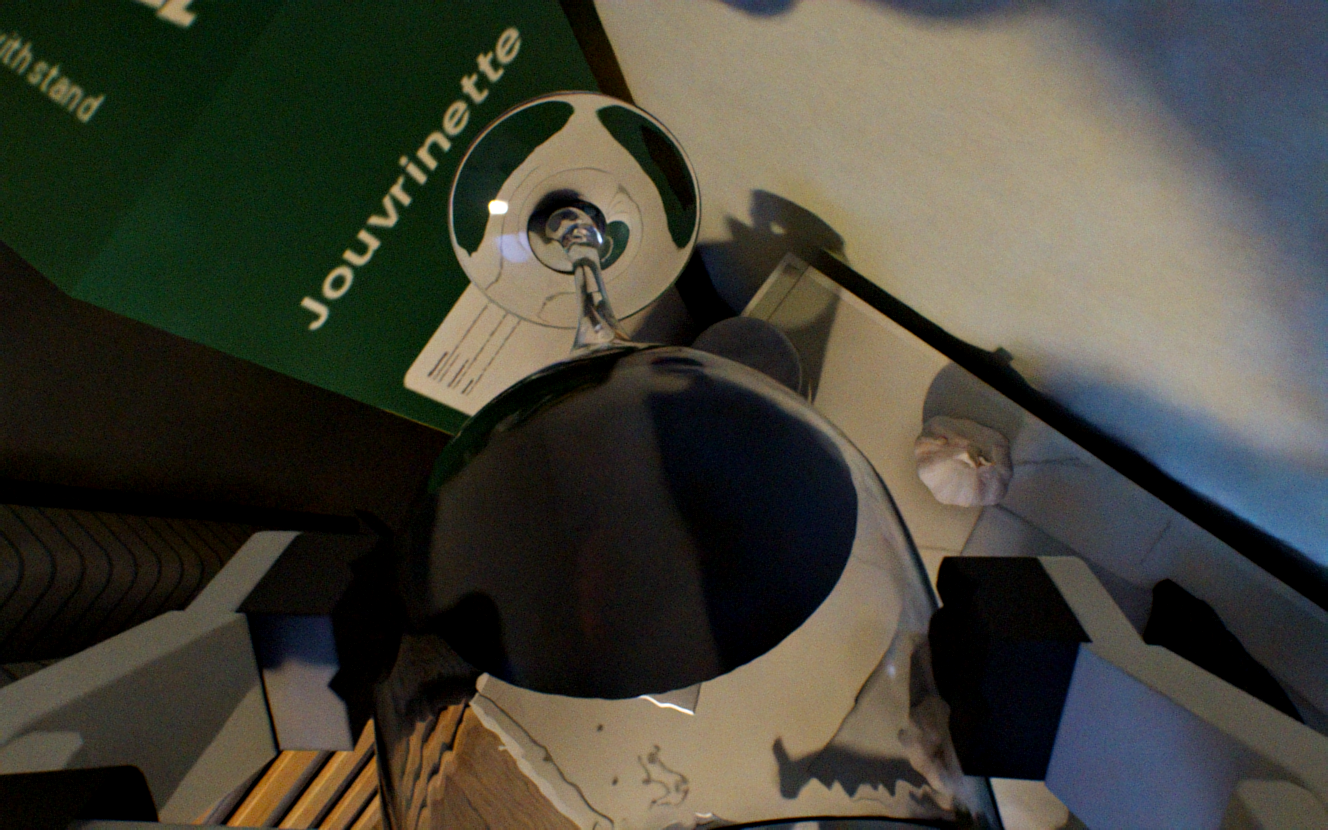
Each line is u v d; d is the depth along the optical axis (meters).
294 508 1.087
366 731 0.741
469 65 0.415
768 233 0.657
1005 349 0.531
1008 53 0.291
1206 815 0.071
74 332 0.675
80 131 0.320
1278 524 0.481
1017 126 0.323
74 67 0.326
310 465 1.057
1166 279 0.345
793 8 0.357
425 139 0.419
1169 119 0.267
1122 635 0.081
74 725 0.070
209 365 0.815
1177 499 0.556
